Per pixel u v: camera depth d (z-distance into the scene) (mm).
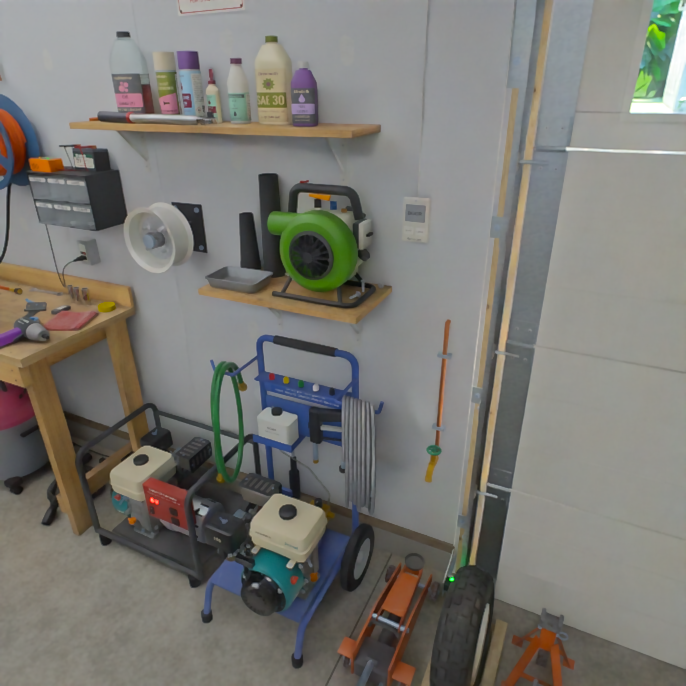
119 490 2075
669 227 1246
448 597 1520
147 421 2592
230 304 2037
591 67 1189
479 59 1327
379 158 1545
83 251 2209
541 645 1639
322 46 1487
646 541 1604
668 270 1285
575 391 1512
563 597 1830
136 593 2025
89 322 2110
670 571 1609
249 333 2054
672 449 1456
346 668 1756
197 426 2321
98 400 2708
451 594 1529
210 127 1523
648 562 1630
